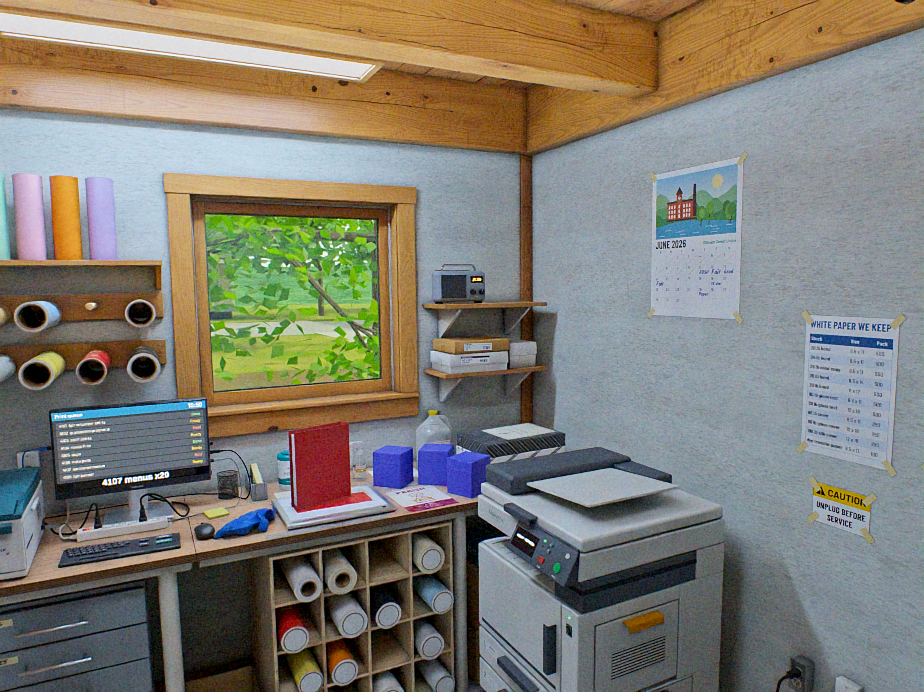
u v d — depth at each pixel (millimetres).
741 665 2275
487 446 2757
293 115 2684
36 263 2202
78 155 2403
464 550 2607
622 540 1909
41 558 2046
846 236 1855
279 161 2741
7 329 2346
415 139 2941
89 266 2401
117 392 2531
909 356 1717
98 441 2335
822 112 1897
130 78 2399
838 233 1876
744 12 2037
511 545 2089
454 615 2635
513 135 3174
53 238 2295
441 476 2760
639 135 2594
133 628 2086
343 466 2537
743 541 2243
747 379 2193
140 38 2081
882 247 1765
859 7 1711
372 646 2623
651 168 2544
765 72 1997
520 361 3129
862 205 1807
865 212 1801
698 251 2353
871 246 1792
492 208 3233
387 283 3094
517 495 2235
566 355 3128
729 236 2225
